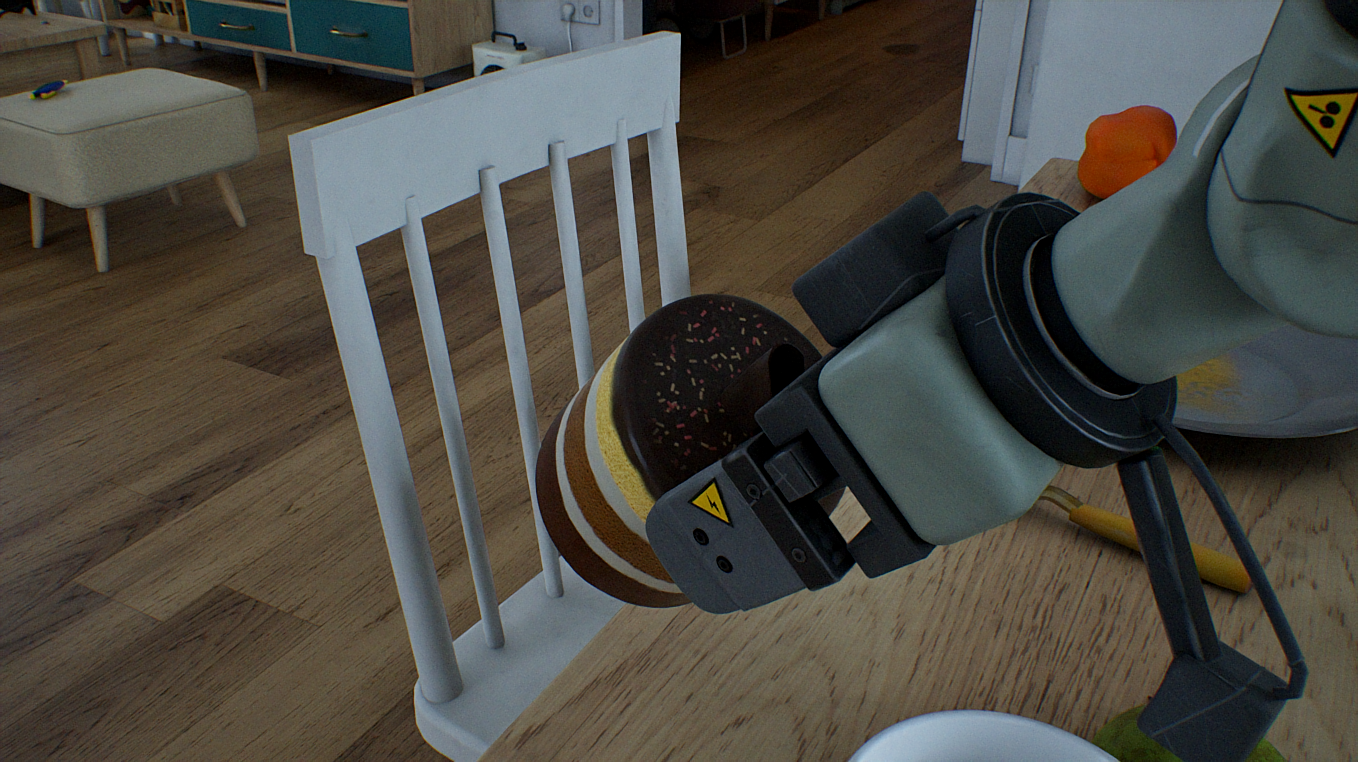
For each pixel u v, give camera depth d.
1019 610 0.478
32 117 2.570
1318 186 0.218
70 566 1.722
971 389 0.267
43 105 2.635
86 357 2.320
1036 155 2.705
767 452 0.299
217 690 1.497
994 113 3.501
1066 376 0.269
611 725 0.416
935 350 0.265
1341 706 0.433
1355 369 0.641
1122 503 0.550
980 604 0.481
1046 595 0.487
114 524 1.817
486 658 0.883
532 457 0.897
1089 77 2.582
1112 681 0.442
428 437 2.066
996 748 0.303
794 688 0.435
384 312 2.535
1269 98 0.221
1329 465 0.584
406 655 1.560
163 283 2.654
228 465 1.974
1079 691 0.437
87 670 1.528
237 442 2.041
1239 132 0.229
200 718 1.454
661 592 0.389
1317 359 0.660
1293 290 0.229
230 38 4.137
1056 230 0.293
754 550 0.310
